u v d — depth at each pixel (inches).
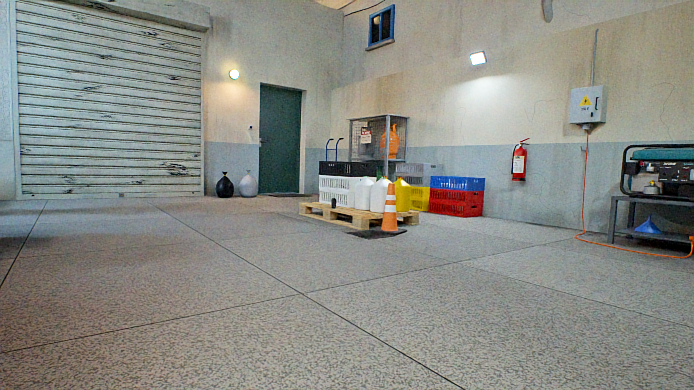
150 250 97.53
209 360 44.71
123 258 88.75
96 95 211.91
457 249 111.99
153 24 225.70
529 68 175.79
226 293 67.79
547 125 169.86
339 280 77.90
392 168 252.73
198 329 52.86
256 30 266.36
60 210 163.07
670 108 134.24
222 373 42.06
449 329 55.80
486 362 46.47
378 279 79.52
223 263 87.70
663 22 135.02
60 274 74.86
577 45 158.72
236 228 134.46
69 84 204.01
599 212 153.77
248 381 40.71
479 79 197.50
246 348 47.97
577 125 159.68
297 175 307.02
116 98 217.89
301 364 44.61
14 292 63.99
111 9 209.67
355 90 283.04
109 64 214.24
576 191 160.71
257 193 278.25
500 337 53.62
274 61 276.71
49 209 164.89
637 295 74.17
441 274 84.87
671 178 117.35
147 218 149.78
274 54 276.20
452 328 56.19
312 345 49.43
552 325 58.37
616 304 68.66
